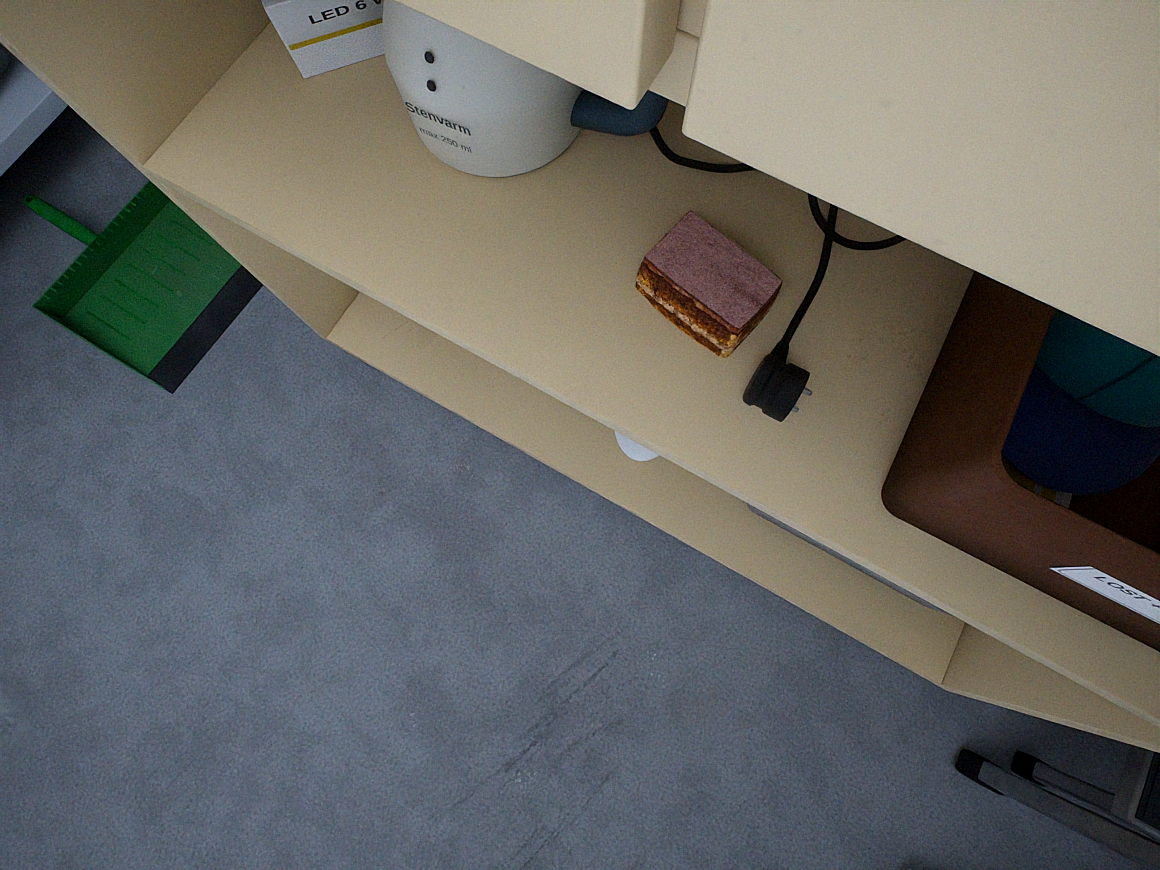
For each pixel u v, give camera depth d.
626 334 0.427
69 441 0.821
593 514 0.793
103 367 0.849
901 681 0.739
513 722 0.728
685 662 0.745
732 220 0.450
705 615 0.759
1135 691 0.365
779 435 0.407
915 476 0.346
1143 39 0.068
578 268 0.440
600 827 0.699
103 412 0.832
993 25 0.074
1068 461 0.353
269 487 0.804
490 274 0.439
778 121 0.103
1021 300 0.324
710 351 0.423
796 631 0.754
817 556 0.711
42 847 0.696
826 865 0.689
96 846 0.696
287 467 0.811
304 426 0.825
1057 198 0.089
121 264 0.887
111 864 0.692
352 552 0.781
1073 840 0.694
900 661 0.681
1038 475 0.351
